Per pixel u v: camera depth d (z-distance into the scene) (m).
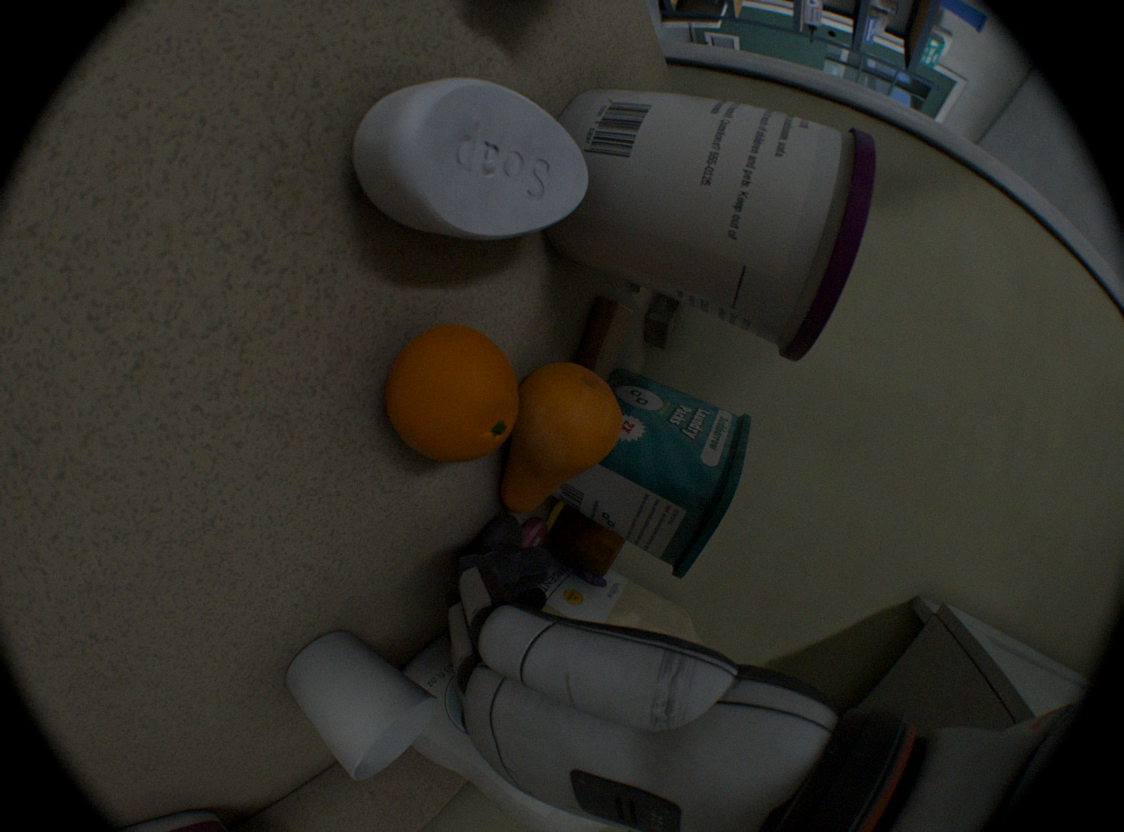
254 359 0.085
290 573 0.124
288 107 0.057
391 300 0.122
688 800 0.066
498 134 0.093
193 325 0.064
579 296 0.248
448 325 0.125
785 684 0.079
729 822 0.058
